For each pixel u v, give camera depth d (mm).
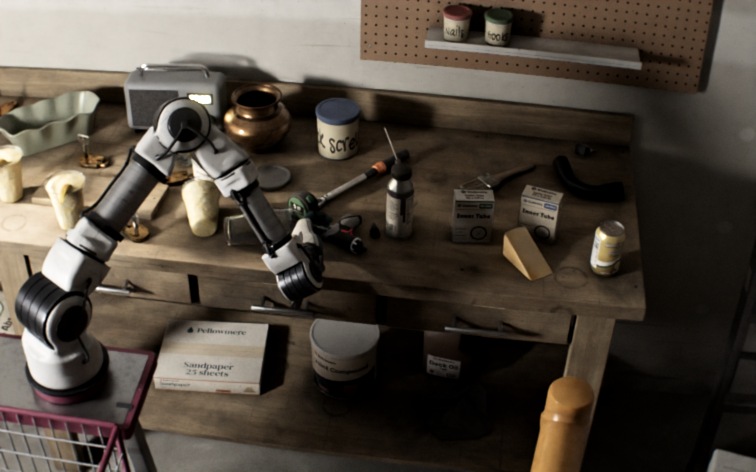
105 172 2490
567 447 1635
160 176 1891
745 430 3028
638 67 2378
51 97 2779
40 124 2625
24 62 2748
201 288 2334
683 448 2976
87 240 1840
